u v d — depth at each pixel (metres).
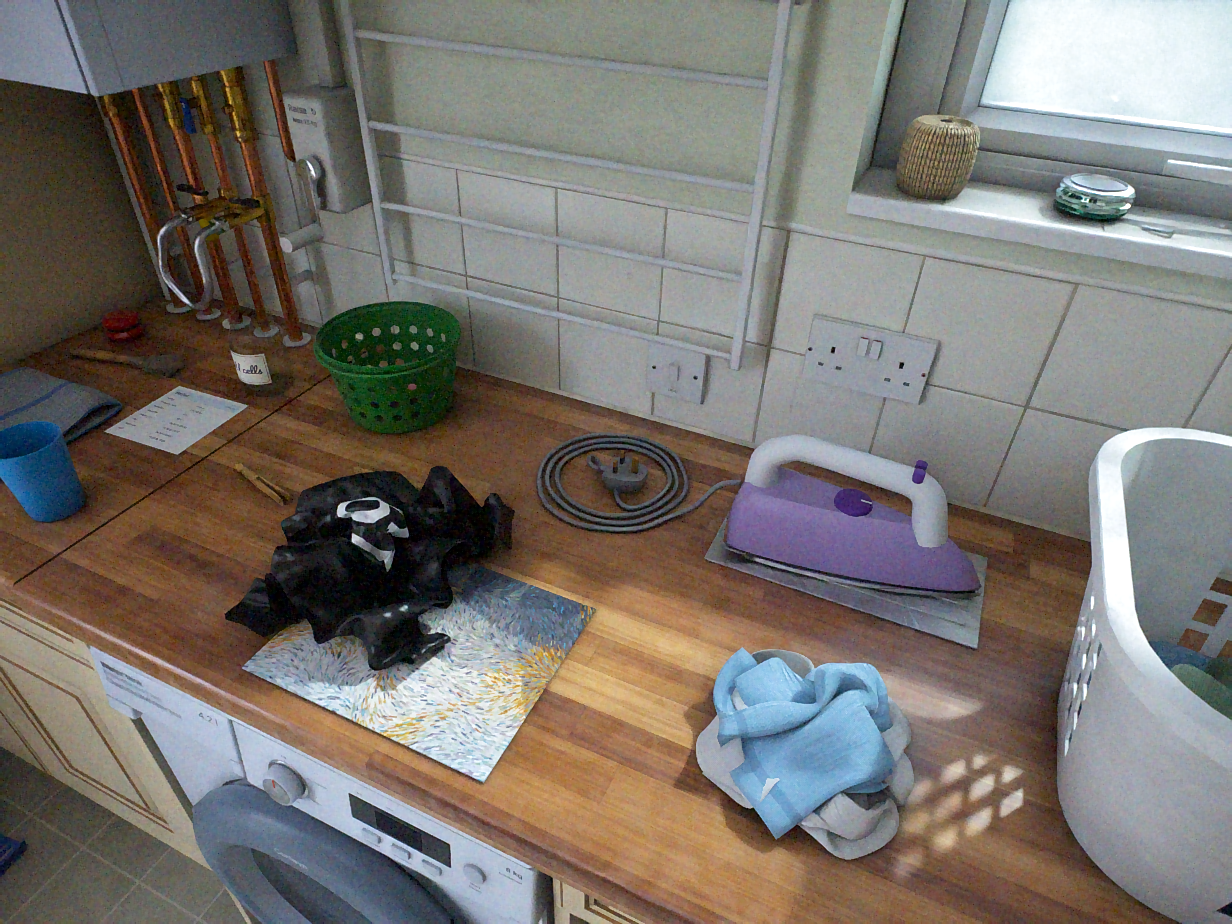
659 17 0.824
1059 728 0.712
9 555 0.865
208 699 0.755
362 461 1.021
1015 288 0.823
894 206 0.817
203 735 0.873
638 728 0.714
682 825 0.643
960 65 0.835
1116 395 0.839
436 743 0.693
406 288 1.188
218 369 1.194
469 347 1.200
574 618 0.814
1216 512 0.693
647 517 0.940
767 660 0.723
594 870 0.612
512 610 0.820
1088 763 0.595
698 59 0.831
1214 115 0.785
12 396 1.088
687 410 1.091
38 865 1.478
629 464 0.993
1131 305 0.786
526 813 0.647
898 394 0.934
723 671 0.721
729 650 0.790
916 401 0.930
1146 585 0.739
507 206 1.032
